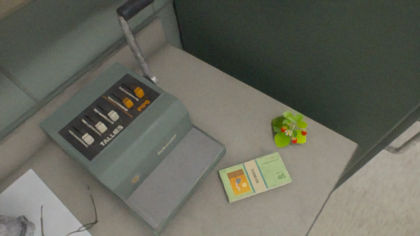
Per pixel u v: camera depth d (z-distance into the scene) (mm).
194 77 776
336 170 605
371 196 1436
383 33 478
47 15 546
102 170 477
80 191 622
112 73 596
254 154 639
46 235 576
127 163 497
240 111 705
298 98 760
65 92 662
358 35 510
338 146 635
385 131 642
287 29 607
